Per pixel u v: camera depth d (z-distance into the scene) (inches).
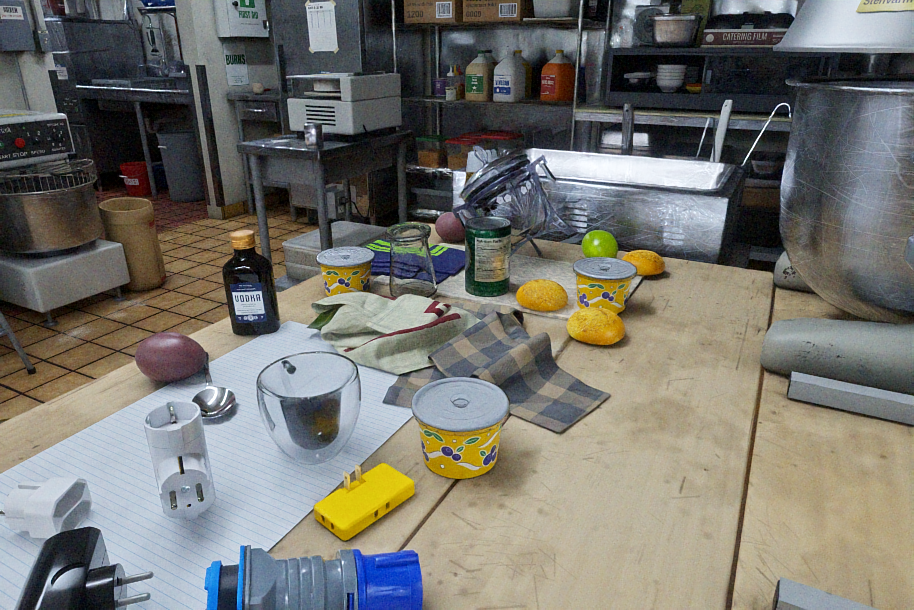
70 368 100.34
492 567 18.57
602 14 149.83
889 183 25.72
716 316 35.65
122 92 195.47
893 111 25.00
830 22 15.16
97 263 119.83
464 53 169.15
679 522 20.31
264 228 109.56
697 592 17.71
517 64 144.72
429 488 21.88
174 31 216.10
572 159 61.77
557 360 30.73
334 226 124.93
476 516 20.58
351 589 15.45
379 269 42.08
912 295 26.91
